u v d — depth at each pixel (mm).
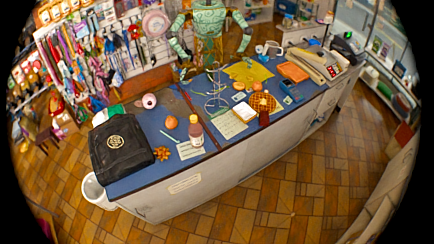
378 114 2264
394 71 1917
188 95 1237
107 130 938
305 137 1930
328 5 3047
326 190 1632
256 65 1454
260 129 1076
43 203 1397
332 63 1368
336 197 1557
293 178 1770
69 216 1391
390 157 1697
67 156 1912
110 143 897
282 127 1328
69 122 2024
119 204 871
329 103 1632
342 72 1384
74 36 1497
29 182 1531
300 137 1848
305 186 1696
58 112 1821
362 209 1383
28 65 1462
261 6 3797
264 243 1357
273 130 1267
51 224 1125
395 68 1972
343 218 1379
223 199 1673
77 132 2172
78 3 1214
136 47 2022
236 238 1412
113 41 1825
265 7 4157
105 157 860
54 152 1930
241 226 1488
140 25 1894
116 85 2209
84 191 908
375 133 2033
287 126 1376
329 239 1262
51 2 990
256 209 1590
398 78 1839
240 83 1294
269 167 1872
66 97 1814
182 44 2241
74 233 1267
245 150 1193
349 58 1515
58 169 1769
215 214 1576
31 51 1381
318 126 2017
